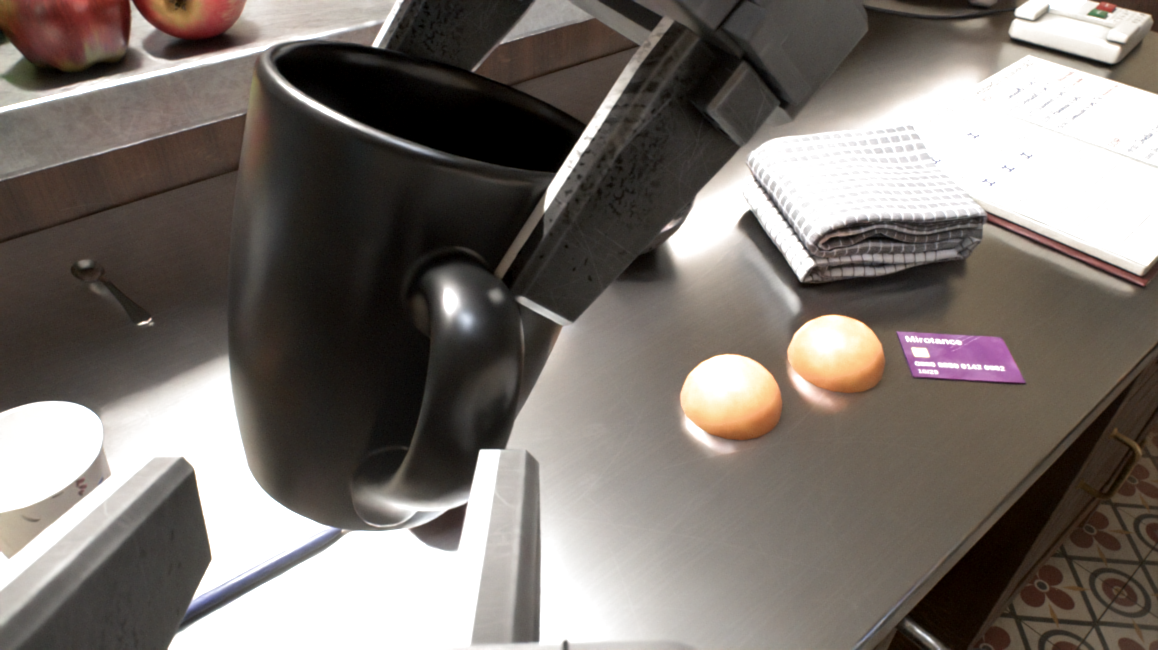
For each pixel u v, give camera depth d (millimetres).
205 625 461
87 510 109
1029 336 679
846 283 728
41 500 416
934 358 652
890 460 571
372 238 160
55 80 530
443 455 139
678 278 726
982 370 643
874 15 1263
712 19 144
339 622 465
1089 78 1056
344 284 165
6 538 429
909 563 507
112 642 102
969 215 711
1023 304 712
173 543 119
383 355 172
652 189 165
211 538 505
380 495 163
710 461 565
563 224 159
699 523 525
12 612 87
